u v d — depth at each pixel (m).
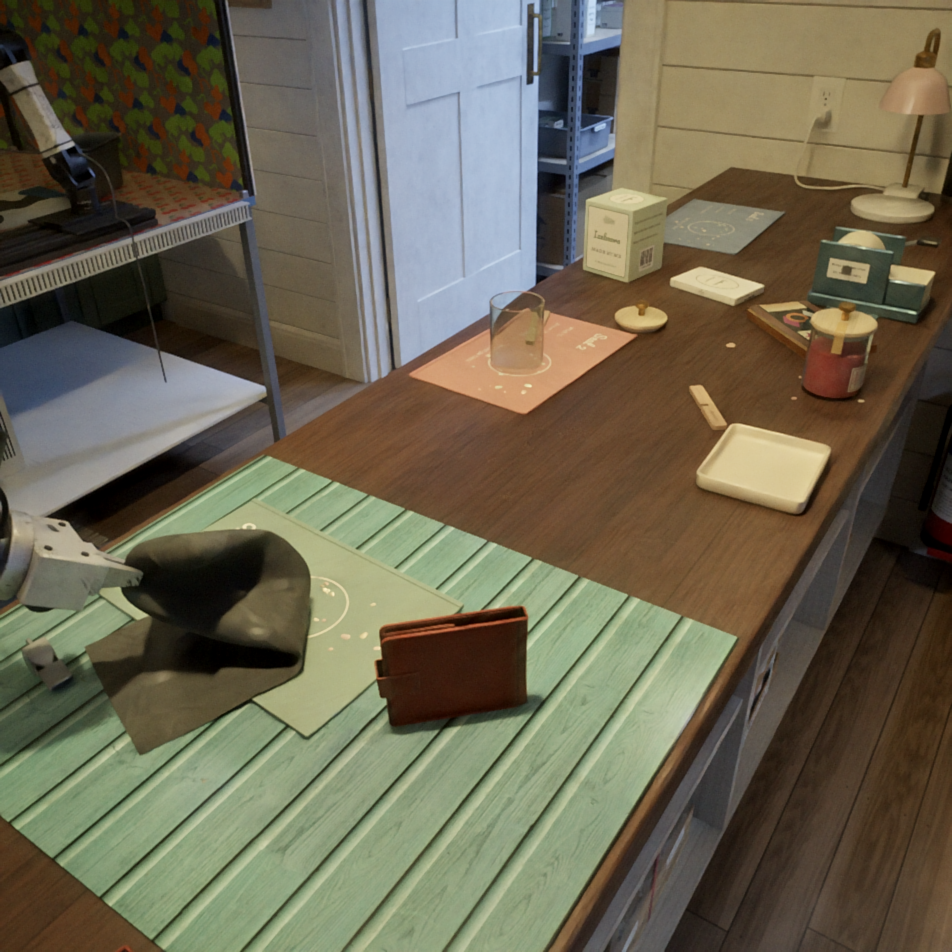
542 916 0.588
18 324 3.256
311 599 0.857
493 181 3.481
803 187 2.030
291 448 1.106
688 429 1.123
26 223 2.268
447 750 0.705
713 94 2.144
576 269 1.614
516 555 0.912
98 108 2.649
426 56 2.953
